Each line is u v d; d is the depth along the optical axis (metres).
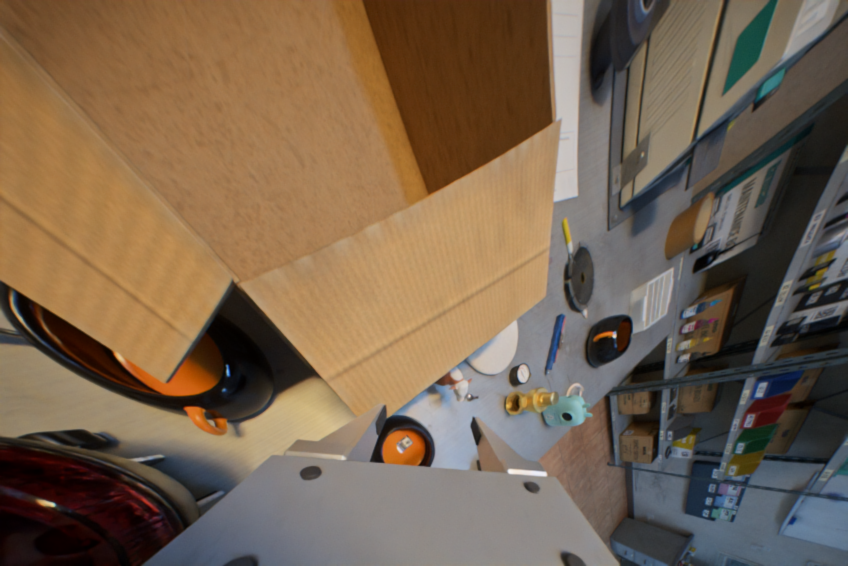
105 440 0.189
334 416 0.277
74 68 0.166
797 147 1.107
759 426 1.493
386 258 0.133
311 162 0.217
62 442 0.171
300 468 0.065
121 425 0.199
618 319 0.461
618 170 0.419
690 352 1.591
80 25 0.166
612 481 2.805
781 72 0.362
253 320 0.221
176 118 0.182
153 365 0.131
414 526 0.056
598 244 0.450
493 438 0.130
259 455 0.248
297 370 0.247
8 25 0.159
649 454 2.155
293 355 0.242
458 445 0.392
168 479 0.153
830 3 0.348
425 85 0.213
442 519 0.059
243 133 0.196
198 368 0.204
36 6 0.161
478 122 0.199
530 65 0.165
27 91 0.084
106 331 0.122
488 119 0.193
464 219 0.152
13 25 0.159
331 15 0.211
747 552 2.475
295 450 0.077
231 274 0.104
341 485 0.062
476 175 0.145
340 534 0.050
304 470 0.062
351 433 0.102
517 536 0.060
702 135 0.384
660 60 0.358
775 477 1.895
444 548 0.052
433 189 0.262
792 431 1.560
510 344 0.375
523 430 0.474
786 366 1.263
